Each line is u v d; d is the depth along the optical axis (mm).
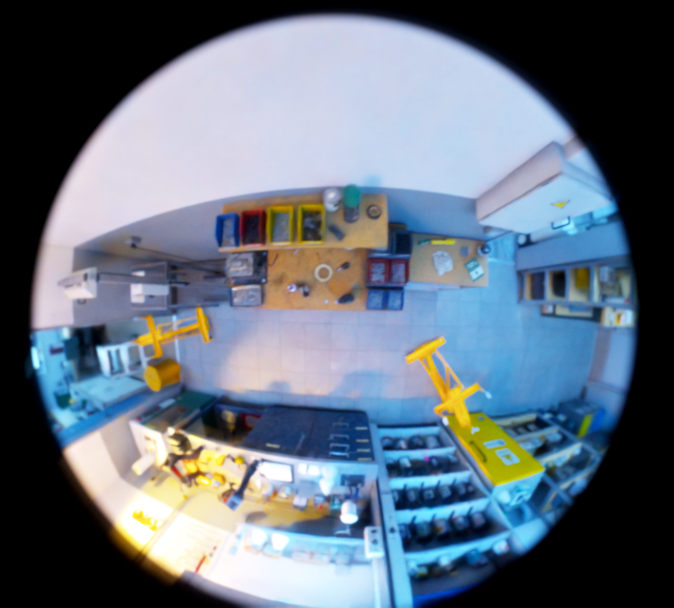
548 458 1113
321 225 761
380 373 2079
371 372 2085
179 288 2165
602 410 1365
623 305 651
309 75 241
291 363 2140
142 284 888
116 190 471
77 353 1746
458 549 649
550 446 1420
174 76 175
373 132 404
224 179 595
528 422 1863
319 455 1360
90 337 2344
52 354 1421
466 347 1981
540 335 1883
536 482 942
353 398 2130
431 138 394
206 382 2261
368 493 1269
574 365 1861
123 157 334
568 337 1839
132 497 945
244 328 2143
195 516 1024
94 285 758
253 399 2227
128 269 1448
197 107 271
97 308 1137
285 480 1294
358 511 1272
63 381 1555
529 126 247
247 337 2150
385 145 451
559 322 1838
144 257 1574
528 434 1504
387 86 260
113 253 1246
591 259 891
